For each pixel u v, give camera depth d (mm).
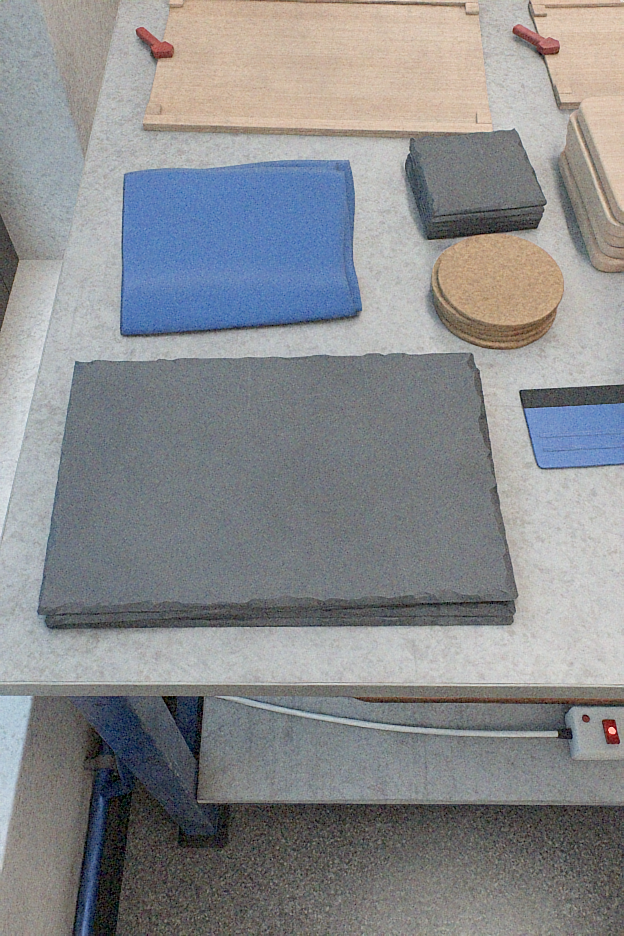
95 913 1012
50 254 1194
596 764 1009
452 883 1209
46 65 947
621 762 1010
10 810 811
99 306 671
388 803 1000
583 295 679
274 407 589
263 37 862
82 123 1045
